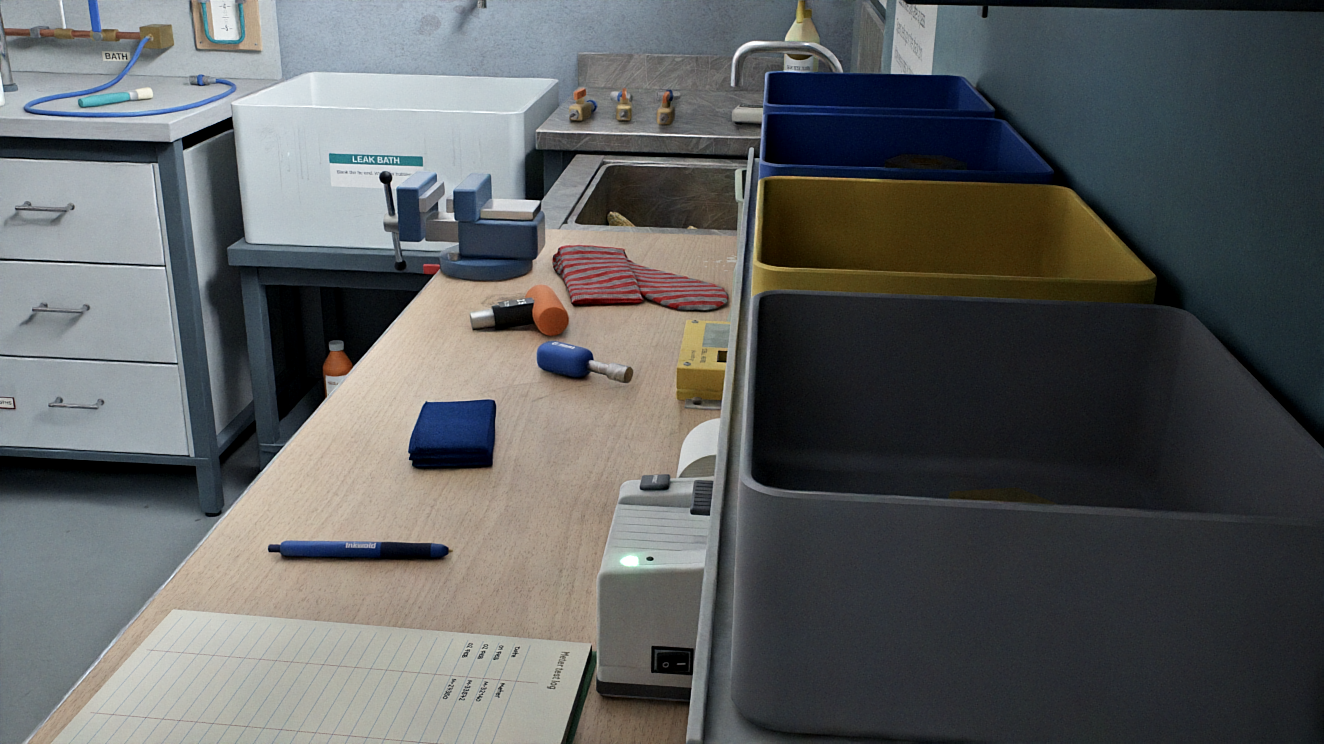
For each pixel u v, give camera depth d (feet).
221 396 9.823
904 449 1.542
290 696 2.598
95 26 9.971
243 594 3.039
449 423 3.827
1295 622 0.990
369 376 4.377
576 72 10.225
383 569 3.156
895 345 1.497
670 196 8.158
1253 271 1.335
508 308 4.819
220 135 9.604
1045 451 1.526
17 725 7.226
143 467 10.373
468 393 4.244
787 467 1.544
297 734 2.483
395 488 3.576
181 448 9.390
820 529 0.999
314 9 10.242
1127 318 1.460
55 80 10.039
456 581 3.107
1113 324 1.464
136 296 8.993
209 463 9.413
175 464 9.428
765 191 2.059
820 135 2.655
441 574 3.137
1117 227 1.850
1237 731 1.028
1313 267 1.192
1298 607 0.985
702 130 8.452
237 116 8.776
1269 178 1.305
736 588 1.055
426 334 4.788
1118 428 1.507
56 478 10.165
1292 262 1.239
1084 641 1.012
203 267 9.403
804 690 1.053
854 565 1.008
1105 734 1.041
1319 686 1.008
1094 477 1.522
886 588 1.012
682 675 2.613
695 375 4.172
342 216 8.954
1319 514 1.074
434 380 4.350
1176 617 0.998
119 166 8.666
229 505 9.767
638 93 9.891
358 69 10.379
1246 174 1.367
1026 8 2.586
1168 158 1.632
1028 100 2.522
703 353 4.289
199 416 9.283
